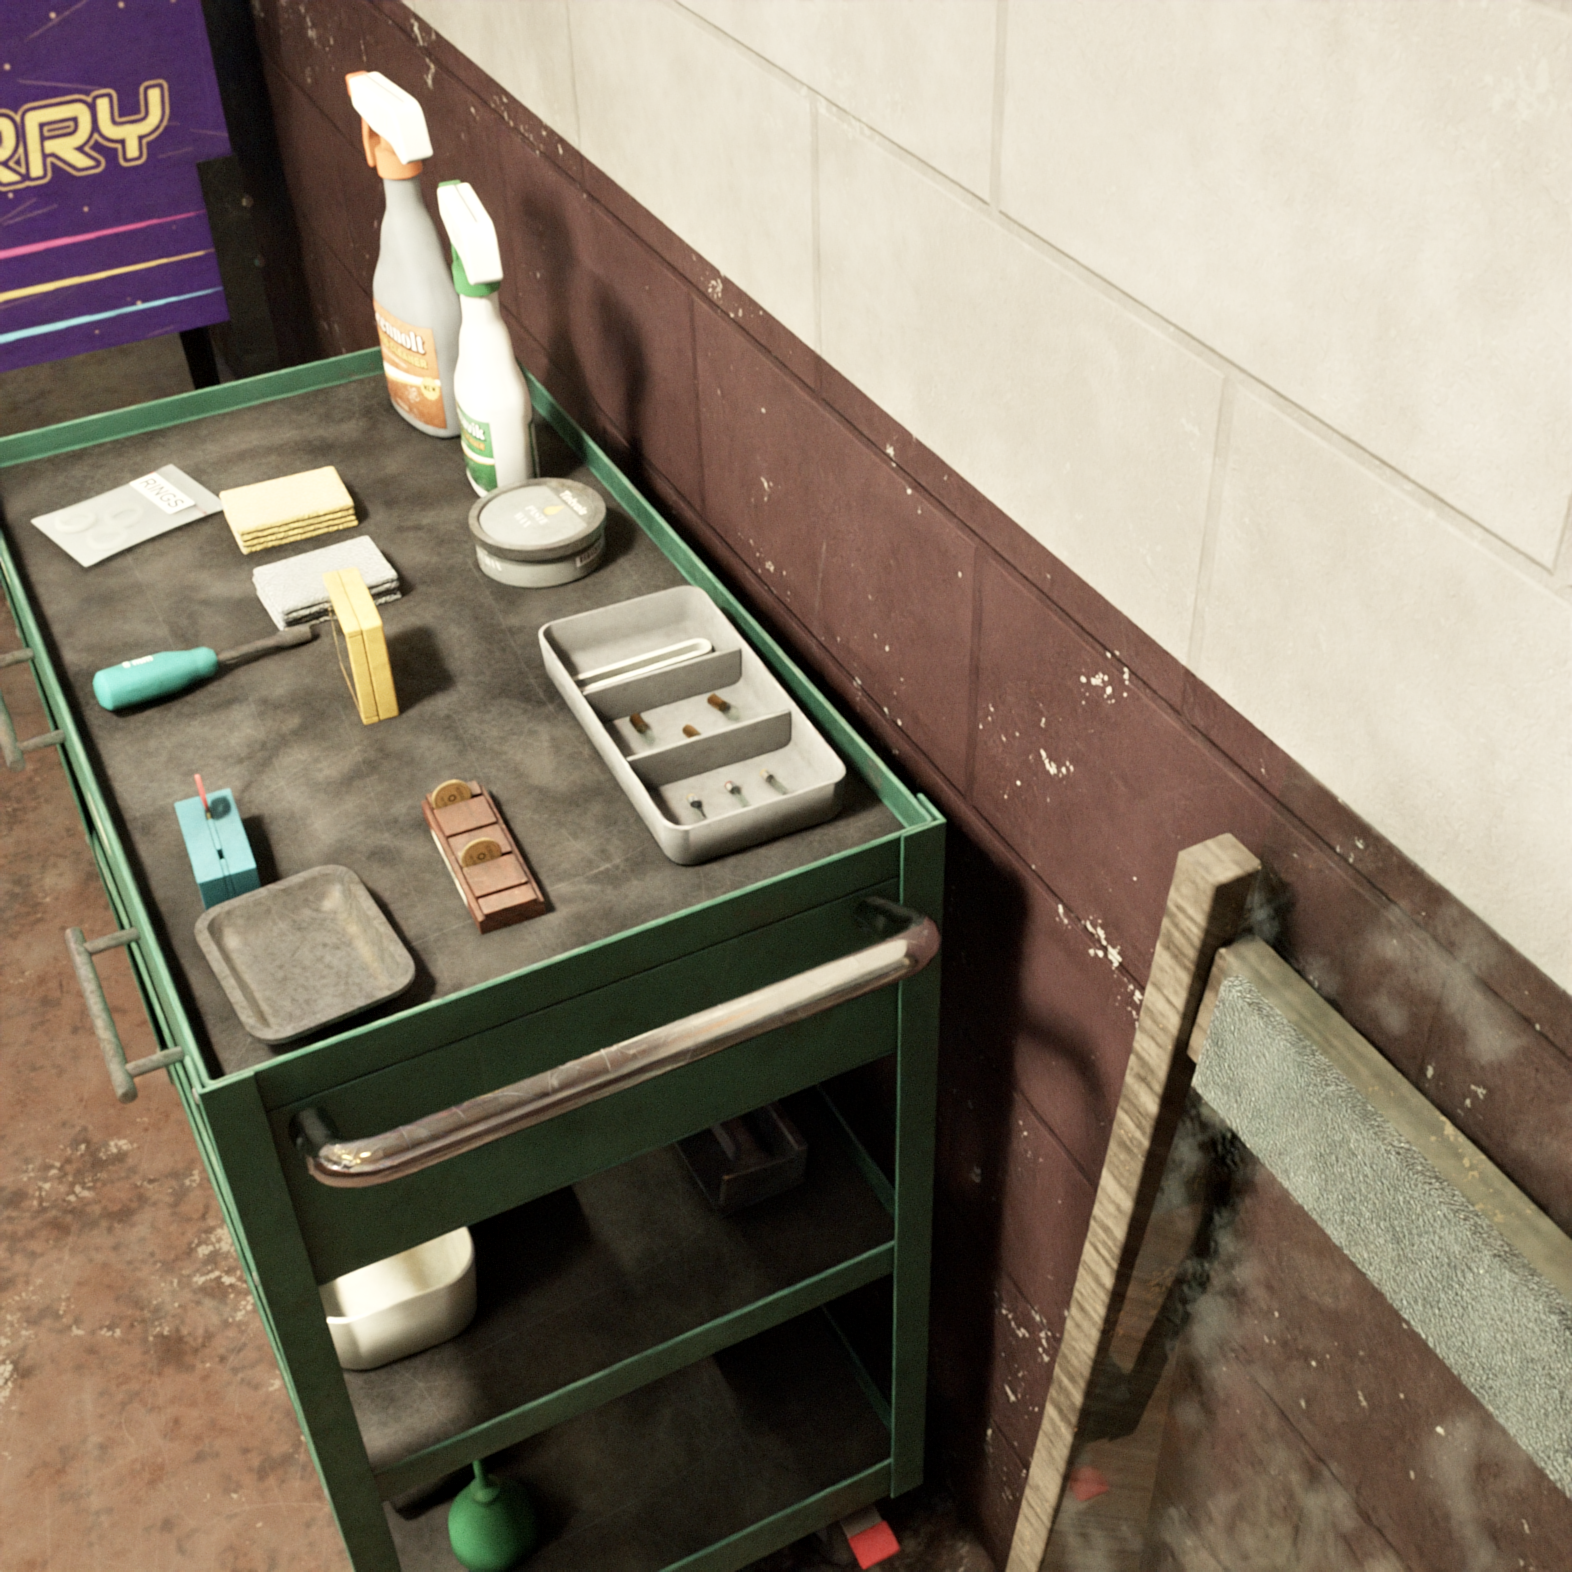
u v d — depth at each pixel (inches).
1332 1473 44.00
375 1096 42.08
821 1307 66.86
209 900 44.53
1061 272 38.63
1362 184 30.23
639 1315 54.43
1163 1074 40.00
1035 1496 49.82
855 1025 48.59
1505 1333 32.43
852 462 50.14
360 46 80.38
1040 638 44.10
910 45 41.08
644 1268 55.66
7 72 87.26
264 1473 71.34
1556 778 30.49
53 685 50.69
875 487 49.38
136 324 96.50
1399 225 29.79
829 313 48.62
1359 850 35.74
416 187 58.37
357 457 61.33
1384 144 29.53
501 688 51.61
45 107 88.85
